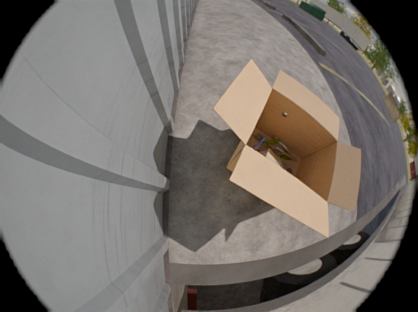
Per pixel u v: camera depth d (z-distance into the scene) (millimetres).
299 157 739
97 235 176
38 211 65
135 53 261
